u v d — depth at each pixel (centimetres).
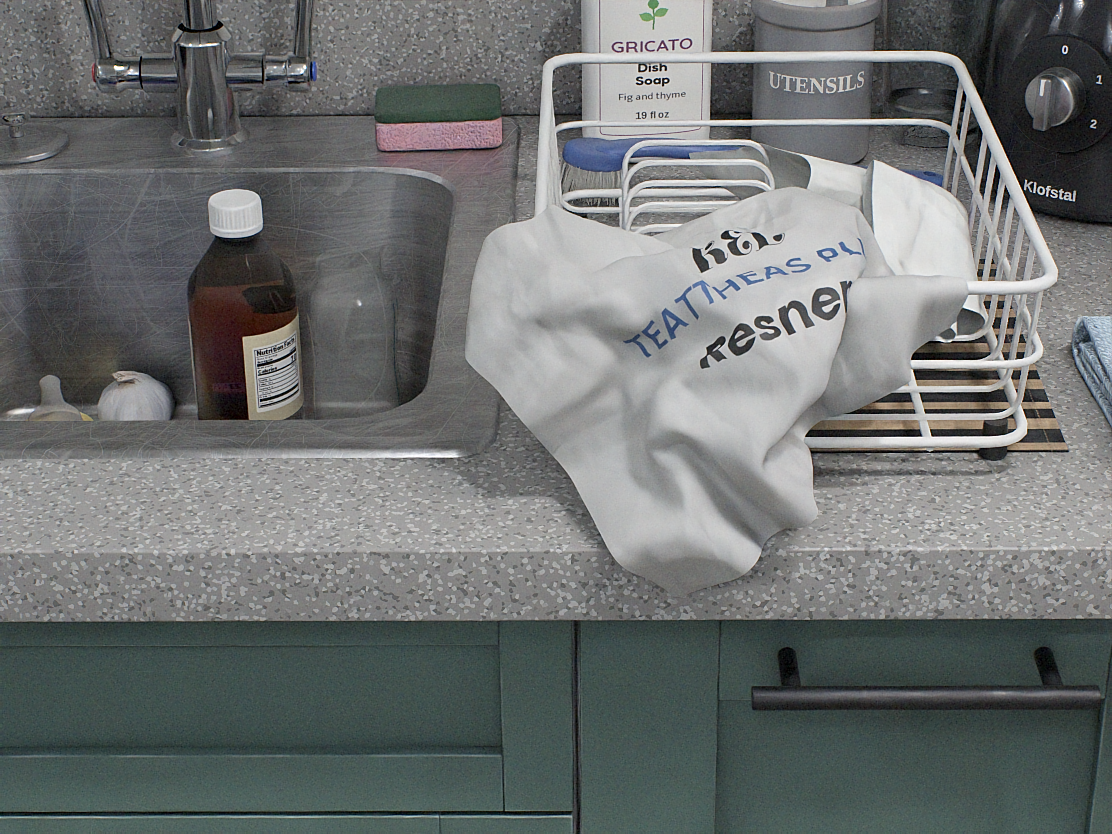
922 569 104.8
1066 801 117.0
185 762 115.5
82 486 110.3
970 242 123.1
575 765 117.8
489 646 112.8
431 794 116.3
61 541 105.7
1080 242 135.7
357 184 147.5
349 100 155.8
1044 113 132.5
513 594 105.7
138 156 149.5
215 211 139.7
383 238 149.1
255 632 111.7
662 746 114.6
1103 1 132.4
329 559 104.9
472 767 115.4
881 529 105.8
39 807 116.9
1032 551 104.3
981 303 119.2
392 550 104.7
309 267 149.9
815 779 116.5
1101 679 112.4
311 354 152.5
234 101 149.5
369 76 155.0
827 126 144.9
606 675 112.6
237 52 148.7
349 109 156.1
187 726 115.4
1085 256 133.8
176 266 150.0
